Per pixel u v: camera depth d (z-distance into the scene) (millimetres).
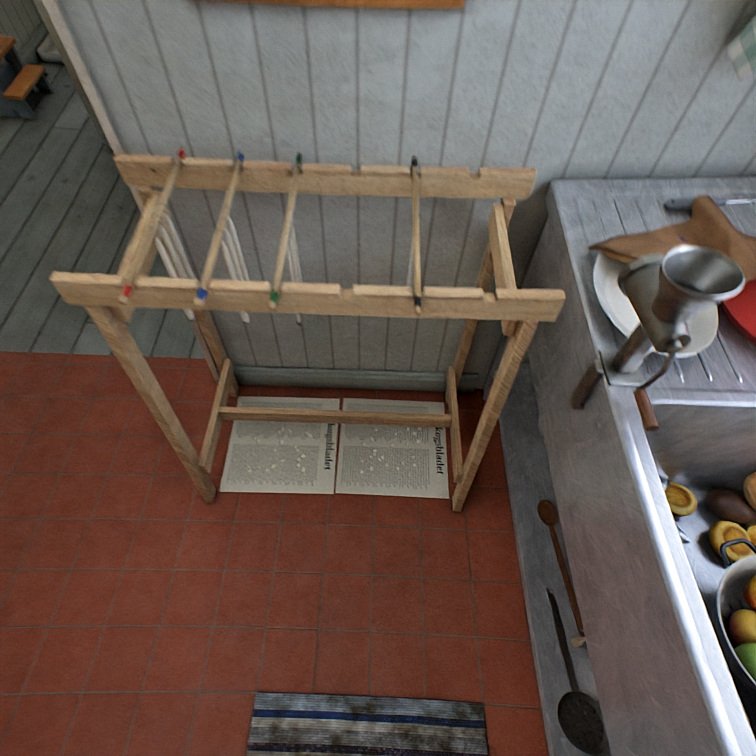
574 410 1006
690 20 950
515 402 1654
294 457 1758
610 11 938
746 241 1024
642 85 1033
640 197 1156
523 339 971
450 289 898
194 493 1687
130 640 1452
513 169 1094
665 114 1077
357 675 1402
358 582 1531
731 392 859
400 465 1743
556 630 1278
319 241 1366
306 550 1583
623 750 820
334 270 1450
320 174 1103
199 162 1101
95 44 1013
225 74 1038
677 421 894
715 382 878
